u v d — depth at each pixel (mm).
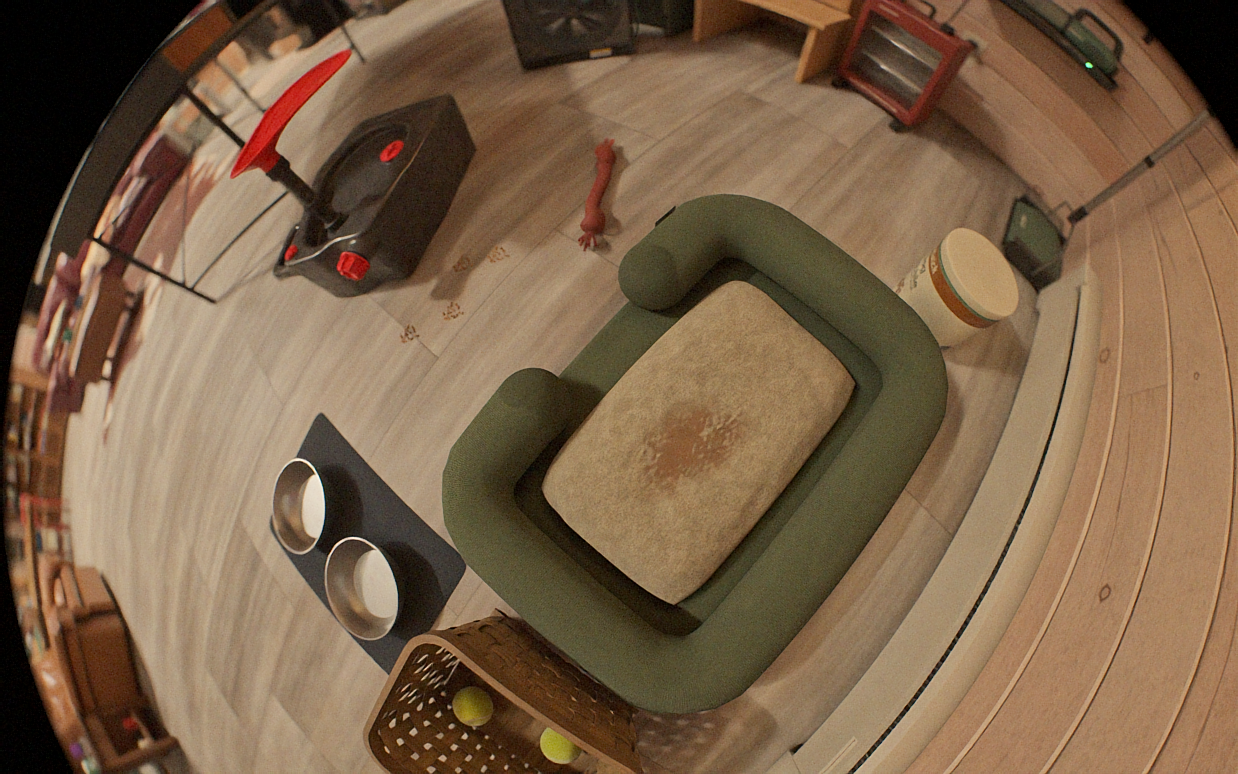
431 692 520
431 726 489
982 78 459
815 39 504
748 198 491
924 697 386
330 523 548
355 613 541
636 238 614
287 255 433
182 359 608
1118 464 307
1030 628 344
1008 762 246
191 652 544
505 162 630
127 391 607
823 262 477
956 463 589
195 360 607
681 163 628
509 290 607
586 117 640
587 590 464
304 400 595
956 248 410
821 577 439
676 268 498
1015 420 528
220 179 678
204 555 568
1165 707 99
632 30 575
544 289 607
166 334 619
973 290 405
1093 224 479
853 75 603
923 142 648
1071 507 375
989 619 384
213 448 588
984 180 644
